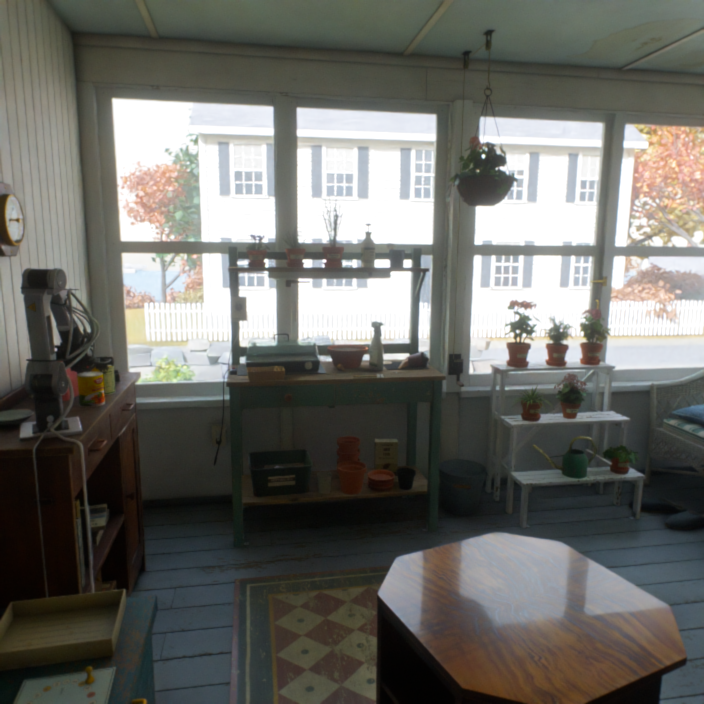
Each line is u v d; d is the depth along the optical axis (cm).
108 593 150.6
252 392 264.1
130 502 231.2
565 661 118.4
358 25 259.1
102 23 259.1
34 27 221.3
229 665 196.7
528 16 248.0
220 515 308.2
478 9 241.4
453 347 325.2
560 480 296.4
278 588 241.5
